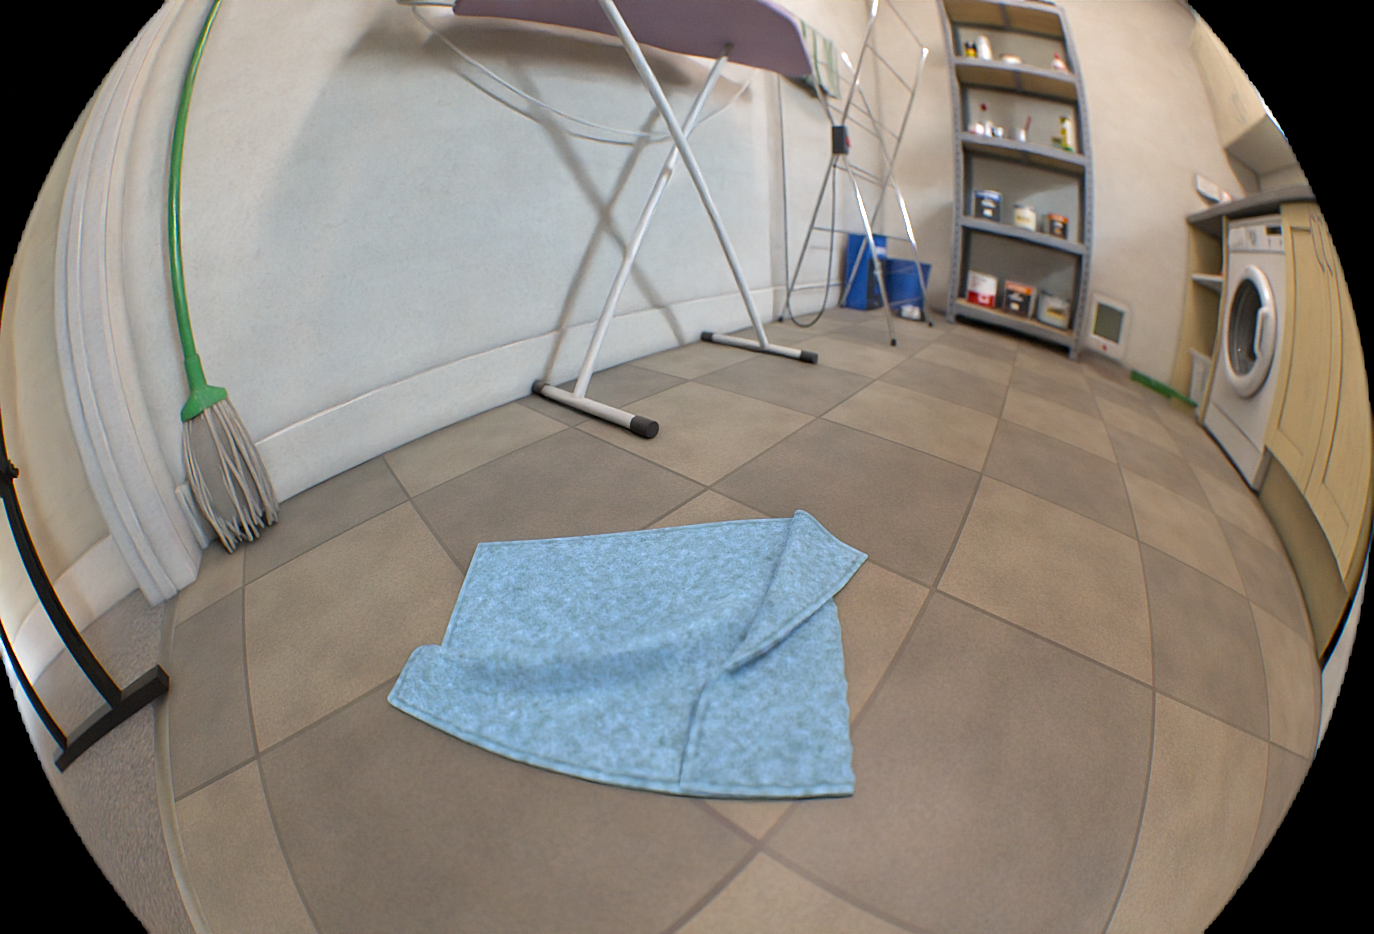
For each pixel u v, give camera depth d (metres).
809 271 1.614
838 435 0.707
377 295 0.621
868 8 1.279
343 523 0.528
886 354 1.156
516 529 0.517
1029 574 0.394
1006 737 0.243
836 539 0.472
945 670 0.314
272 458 0.547
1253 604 0.203
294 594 0.397
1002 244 1.590
